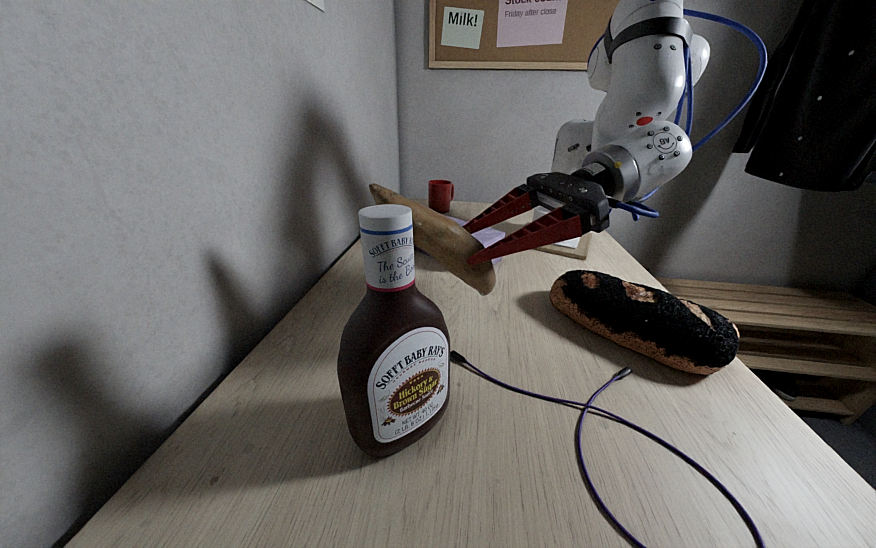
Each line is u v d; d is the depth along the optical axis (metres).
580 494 0.276
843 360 1.152
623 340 0.438
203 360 0.376
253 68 0.416
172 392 0.338
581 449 0.311
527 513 0.262
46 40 0.218
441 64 1.052
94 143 0.251
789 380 1.205
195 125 0.338
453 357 0.426
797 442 0.326
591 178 0.361
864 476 1.020
